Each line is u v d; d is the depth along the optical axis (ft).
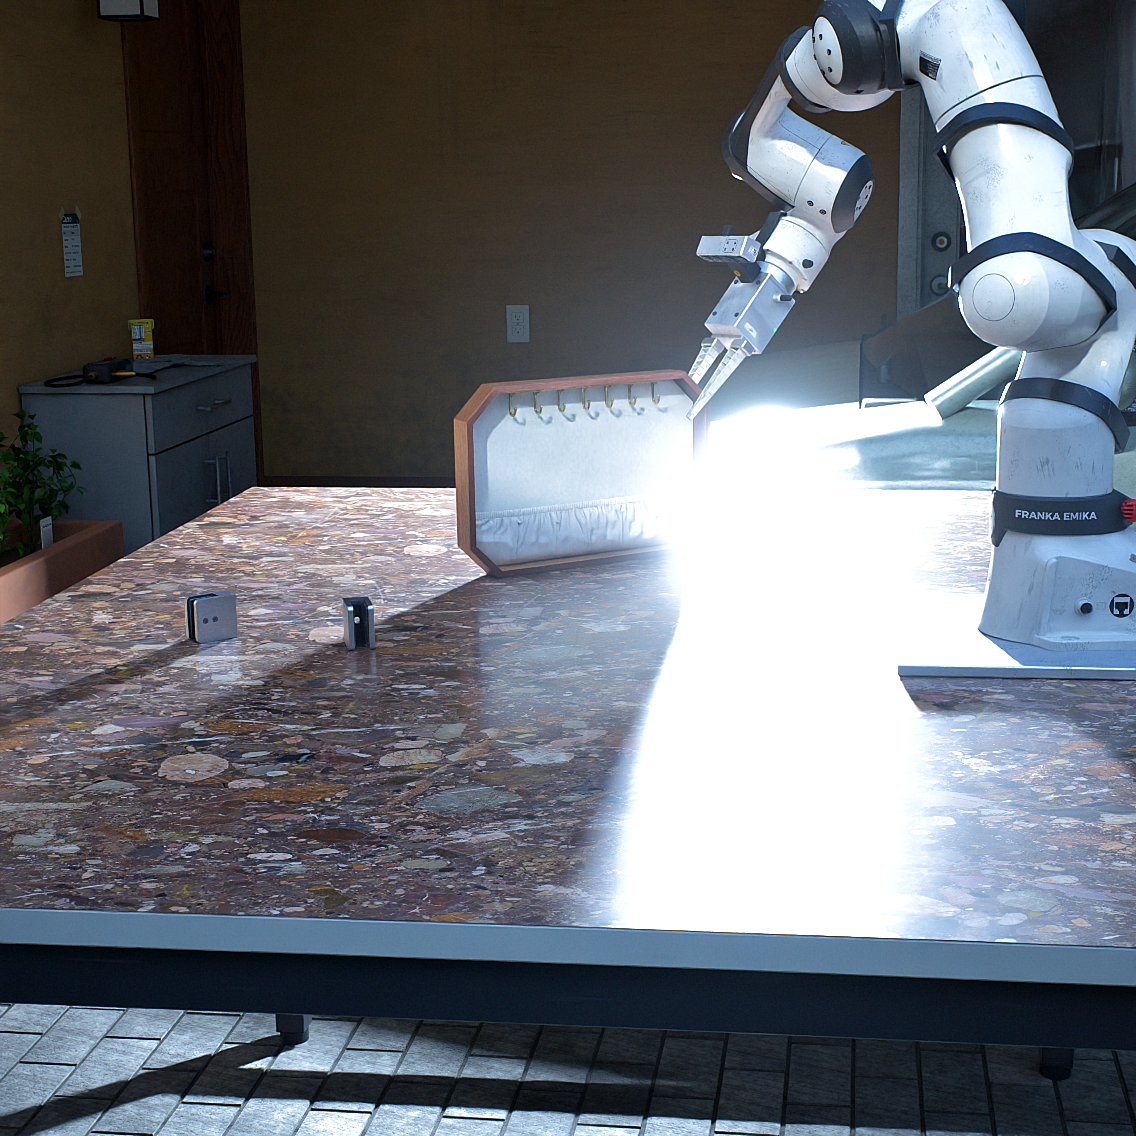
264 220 19.423
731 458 10.770
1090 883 4.104
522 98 18.791
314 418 19.780
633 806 4.646
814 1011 3.919
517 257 19.124
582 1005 3.984
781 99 7.193
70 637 6.466
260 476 19.964
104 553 13.629
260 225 19.440
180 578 7.391
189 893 4.132
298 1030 9.935
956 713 5.391
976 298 5.712
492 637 6.365
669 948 3.897
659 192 18.786
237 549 7.949
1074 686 5.650
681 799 4.692
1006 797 4.668
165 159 18.164
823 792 4.727
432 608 6.806
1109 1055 9.696
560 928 3.920
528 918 3.959
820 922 3.913
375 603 6.901
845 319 18.778
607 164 18.803
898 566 7.388
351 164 19.174
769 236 7.718
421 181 19.107
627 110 18.667
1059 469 5.914
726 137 7.591
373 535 8.208
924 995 3.880
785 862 4.254
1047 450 5.912
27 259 14.361
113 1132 9.100
